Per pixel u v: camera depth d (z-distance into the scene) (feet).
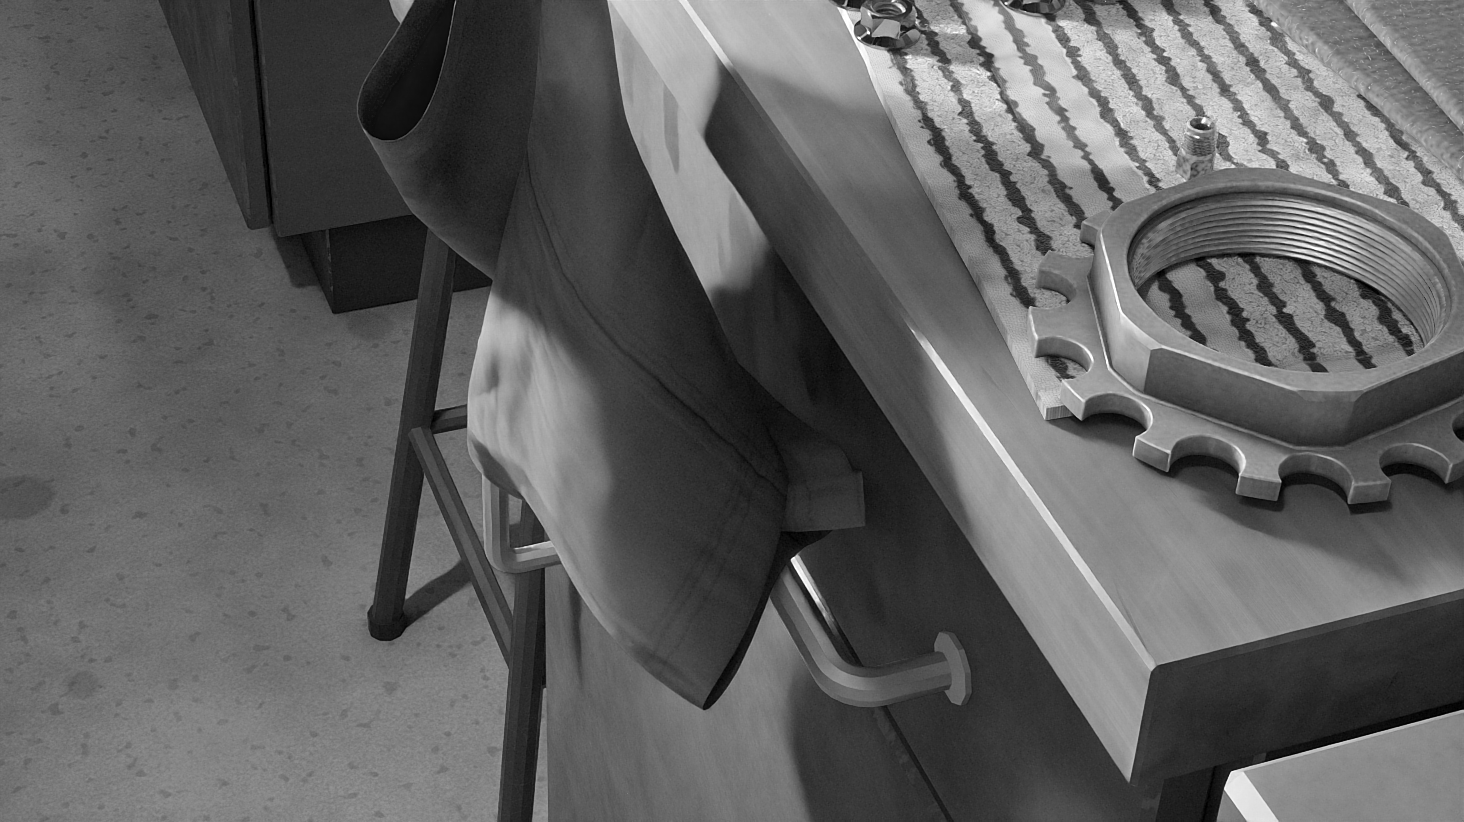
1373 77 2.496
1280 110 2.501
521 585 4.949
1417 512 2.054
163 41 8.265
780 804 3.171
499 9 2.455
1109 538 2.015
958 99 2.495
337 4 6.486
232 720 5.900
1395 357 2.192
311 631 6.141
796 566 2.950
